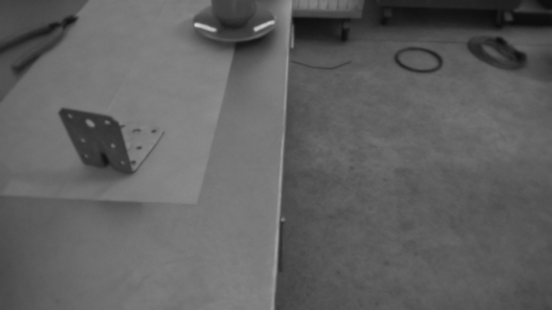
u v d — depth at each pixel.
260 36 0.564
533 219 1.427
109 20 0.625
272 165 0.407
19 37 0.573
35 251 0.336
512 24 2.443
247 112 0.467
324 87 1.991
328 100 1.917
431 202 1.481
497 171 1.591
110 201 0.374
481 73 2.076
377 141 1.713
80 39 0.584
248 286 0.314
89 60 0.544
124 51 0.561
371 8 2.601
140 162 0.406
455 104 1.893
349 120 1.812
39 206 0.370
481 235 1.380
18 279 0.318
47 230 0.351
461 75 2.062
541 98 1.927
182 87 0.501
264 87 0.503
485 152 1.666
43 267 0.326
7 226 0.354
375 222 1.416
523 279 1.264
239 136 0.438
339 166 1.609
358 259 1.313
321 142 1.709
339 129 1.768
